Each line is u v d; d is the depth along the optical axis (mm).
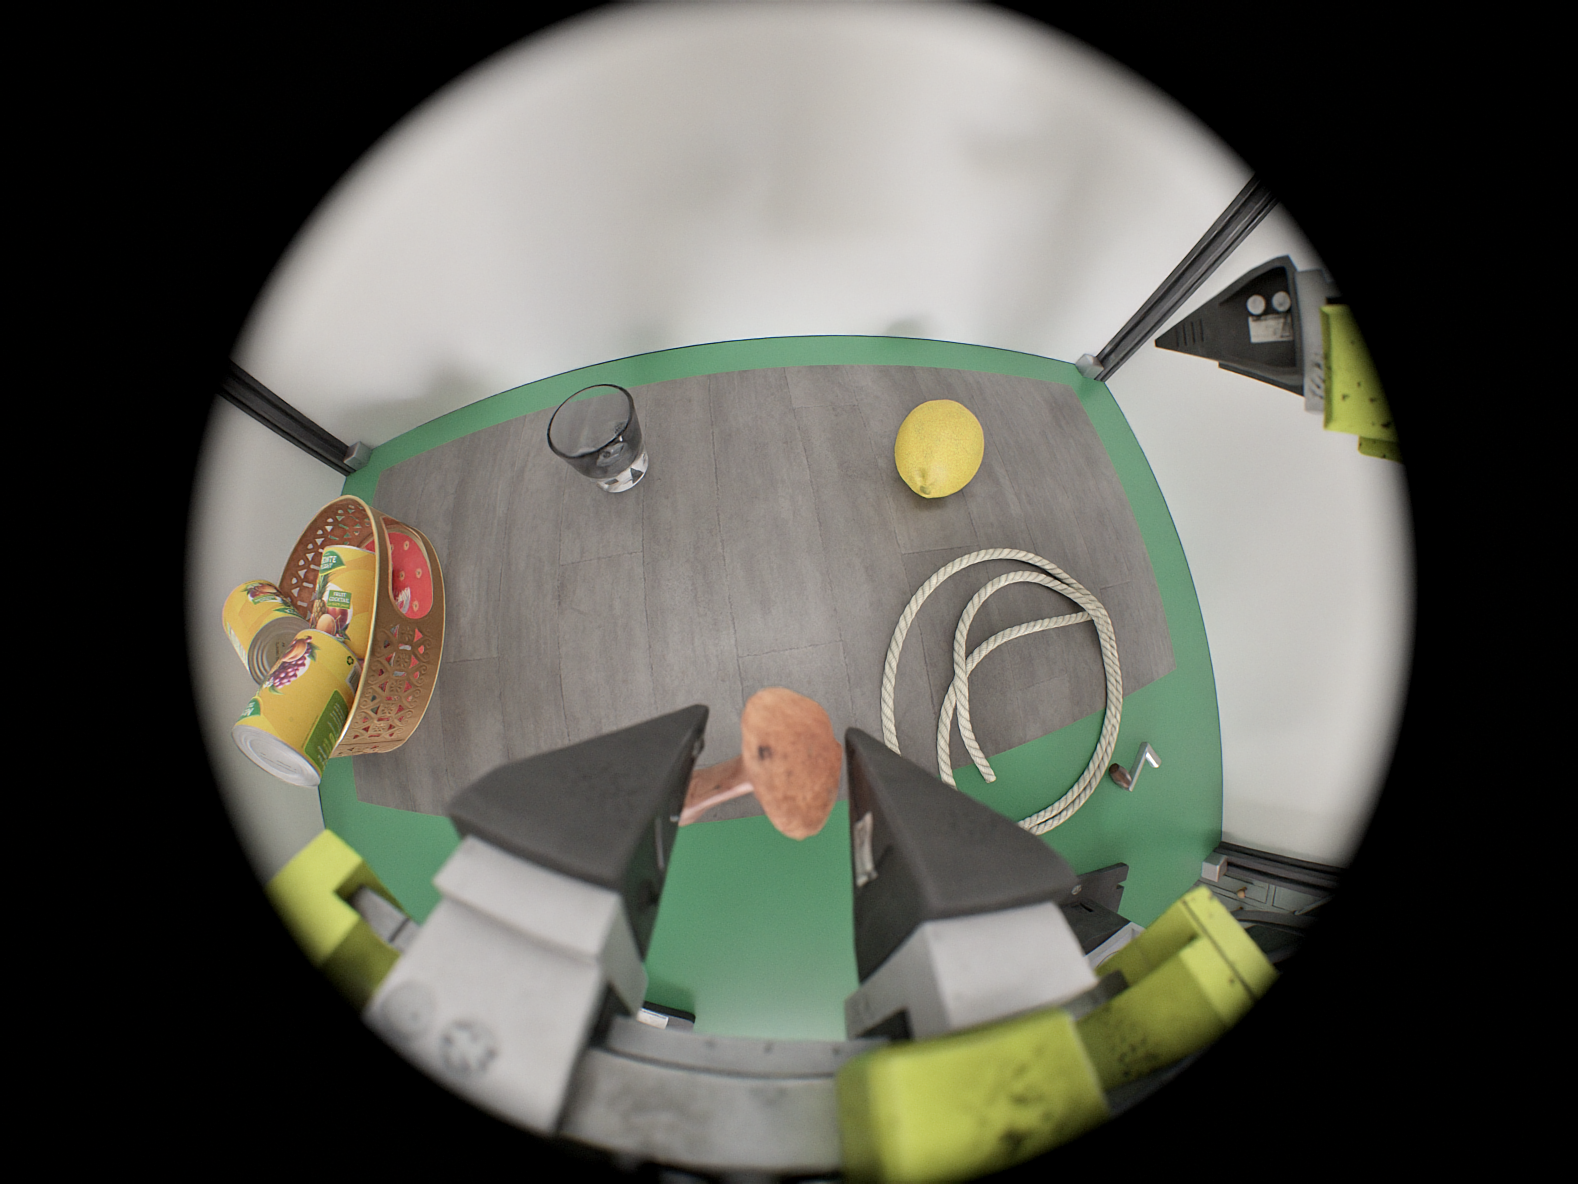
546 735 228
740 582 271
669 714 78
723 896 211
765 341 341
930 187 183
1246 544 237
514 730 225
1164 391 303
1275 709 196
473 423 292
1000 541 300
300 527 193
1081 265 237
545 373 306
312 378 144
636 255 216
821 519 289
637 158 136
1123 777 236
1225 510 259
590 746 54
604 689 242
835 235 231
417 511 261
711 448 299
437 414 288
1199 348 61
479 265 164
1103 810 243
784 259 251
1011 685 267
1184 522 323
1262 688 217
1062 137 113
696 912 205
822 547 283
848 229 226
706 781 81
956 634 267
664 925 199
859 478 302
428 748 208
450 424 291
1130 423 375
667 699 245
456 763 210
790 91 107
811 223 218
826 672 259
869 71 92
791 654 261
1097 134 99
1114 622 291
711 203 187
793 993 189
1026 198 178
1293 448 156
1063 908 204
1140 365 325
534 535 266
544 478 280
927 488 264
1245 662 244
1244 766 226
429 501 265
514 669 237
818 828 72
